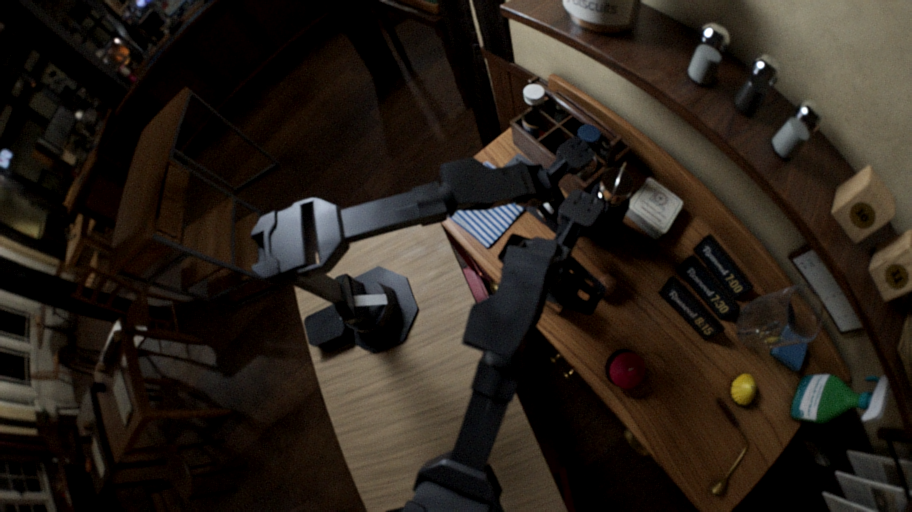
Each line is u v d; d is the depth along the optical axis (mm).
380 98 2184
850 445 322
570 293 398
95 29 3308
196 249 1587
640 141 605
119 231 1114
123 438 1054
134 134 2122
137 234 1023
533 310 300
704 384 496
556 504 561
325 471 1489
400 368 744
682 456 463
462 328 738
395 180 1916
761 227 459
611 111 633
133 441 1135
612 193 452
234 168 2437
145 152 1265
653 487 1087
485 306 323
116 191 2276
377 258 846
